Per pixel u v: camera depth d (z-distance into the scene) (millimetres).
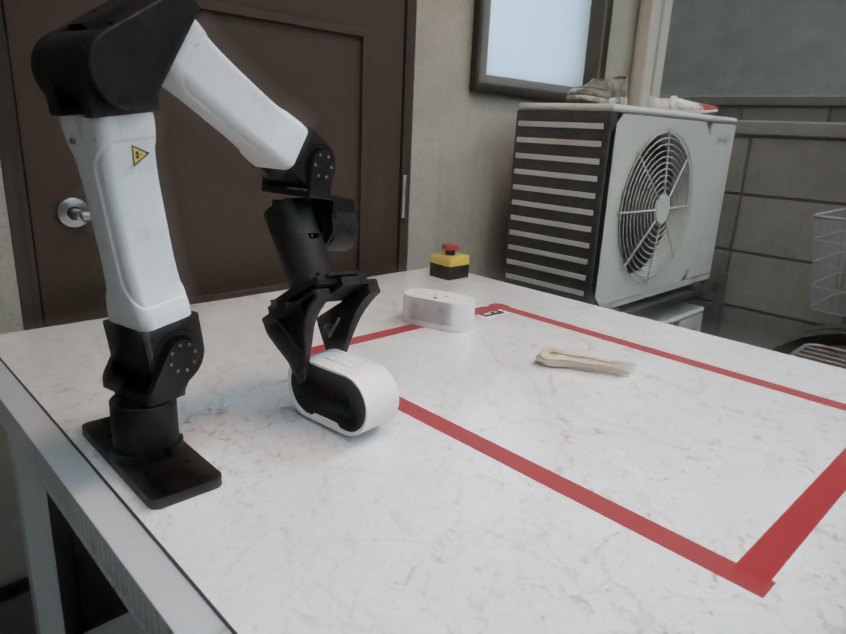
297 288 722
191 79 591
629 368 950
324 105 1426
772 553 557
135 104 532
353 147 1508
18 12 1000
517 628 458
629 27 2205
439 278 1520
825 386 953
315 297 683
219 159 1284
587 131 1579
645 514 605
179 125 1213
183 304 624
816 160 2064
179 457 645
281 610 464
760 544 568
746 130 2187
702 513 611
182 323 627
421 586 495
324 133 1443
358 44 1452
